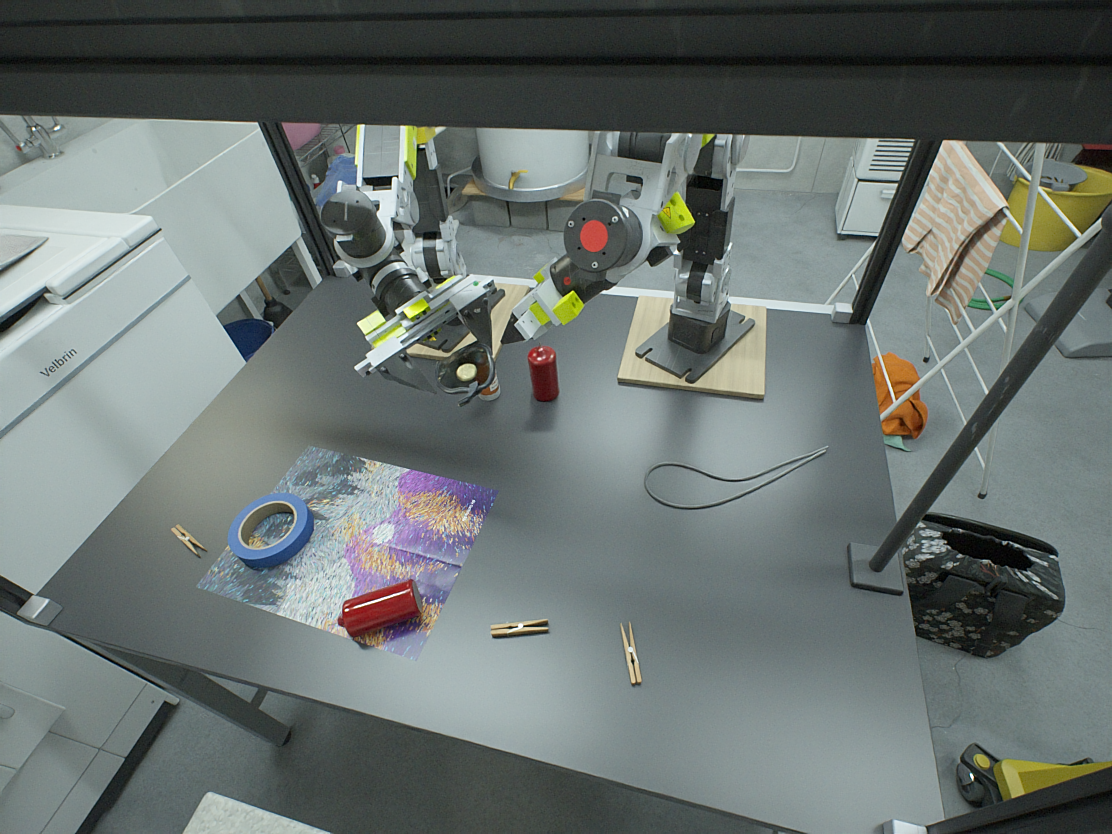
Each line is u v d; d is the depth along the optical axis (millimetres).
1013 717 1261
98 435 1143
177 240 1444
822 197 2870
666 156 493
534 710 646
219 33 120
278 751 1315
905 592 709
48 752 1090
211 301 1582
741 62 98
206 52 124
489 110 111
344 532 824
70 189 1591
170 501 885
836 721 618
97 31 126
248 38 119
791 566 742
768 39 98
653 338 1036
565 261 600
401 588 705
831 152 2755
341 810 1228
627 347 1040
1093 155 2438
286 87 118
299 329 1166
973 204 1233
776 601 712
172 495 893
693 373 967
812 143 2747
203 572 796
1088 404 1848
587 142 2671
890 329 2160
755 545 766
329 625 704
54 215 1211
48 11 118
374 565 785
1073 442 1751
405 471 893
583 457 889
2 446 985
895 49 94
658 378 979
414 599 699
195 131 1738
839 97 96
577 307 581
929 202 1431
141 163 1771
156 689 1308
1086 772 926
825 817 561
